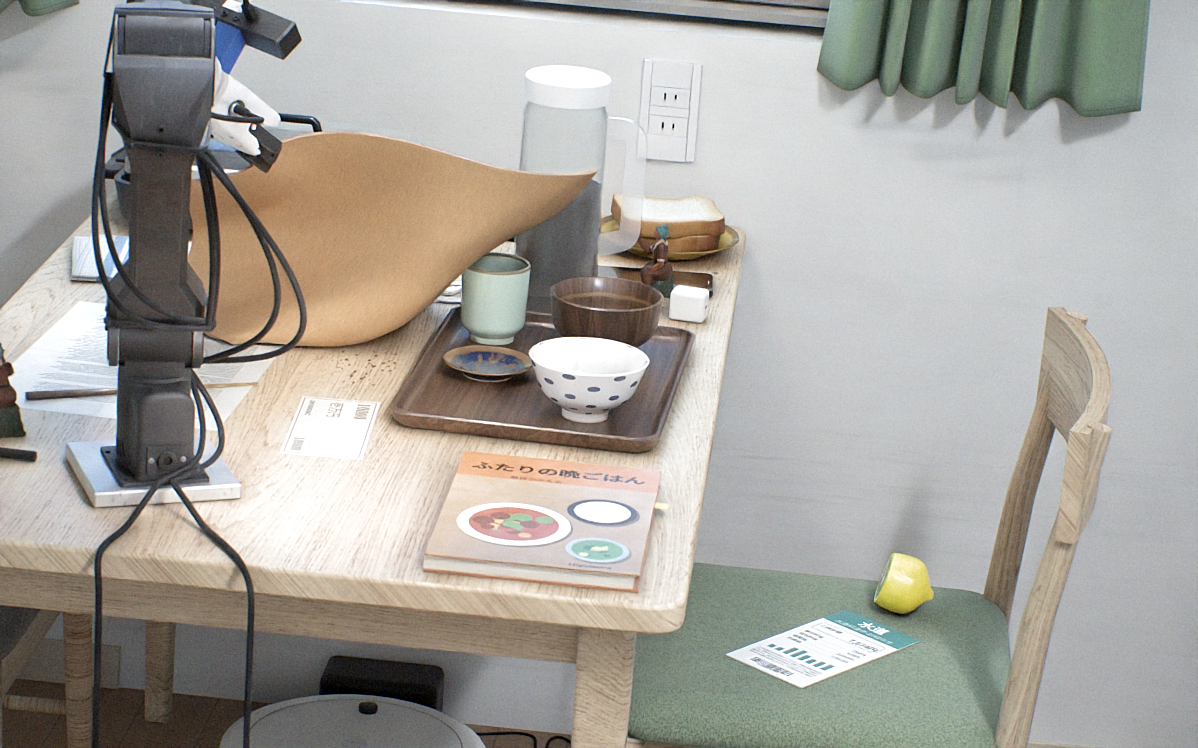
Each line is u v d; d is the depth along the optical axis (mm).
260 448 2784
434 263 3020
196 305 2604
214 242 2531
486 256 3130
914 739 2911
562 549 2560
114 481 2639
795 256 3646
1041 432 3179
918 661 3066
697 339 3191
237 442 2795
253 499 2661
